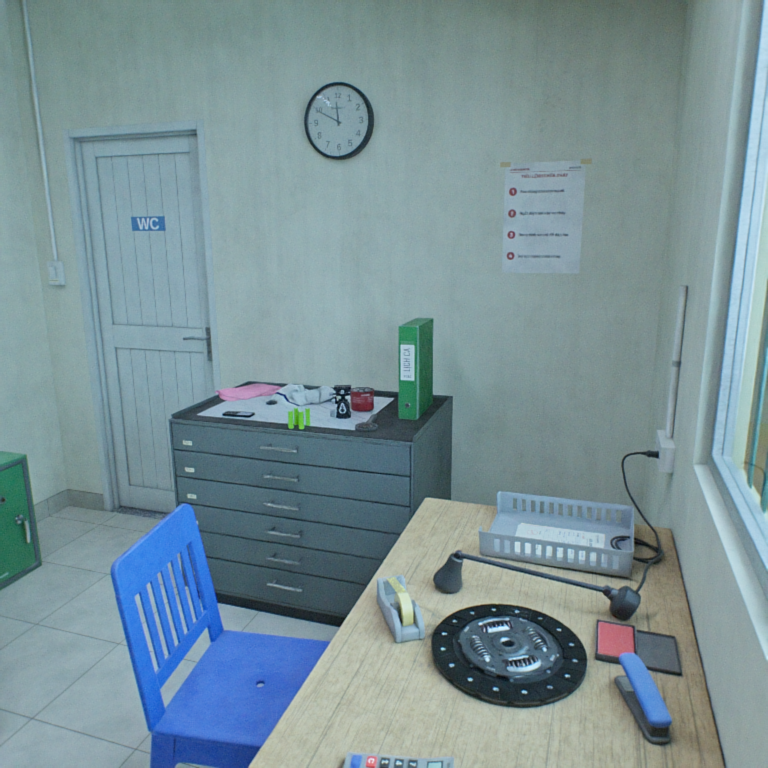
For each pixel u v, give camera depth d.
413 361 2.420
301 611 2.554
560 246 2.509
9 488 2.800
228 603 2.666
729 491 1.195
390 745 0.977
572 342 2.575
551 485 2.731
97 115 3.047
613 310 2.499
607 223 2.438
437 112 2.548
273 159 2.812
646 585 1.407
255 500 2.472
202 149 2.910
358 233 2.761
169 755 1.438
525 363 2.653
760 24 1.199
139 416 3.453
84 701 2.129
